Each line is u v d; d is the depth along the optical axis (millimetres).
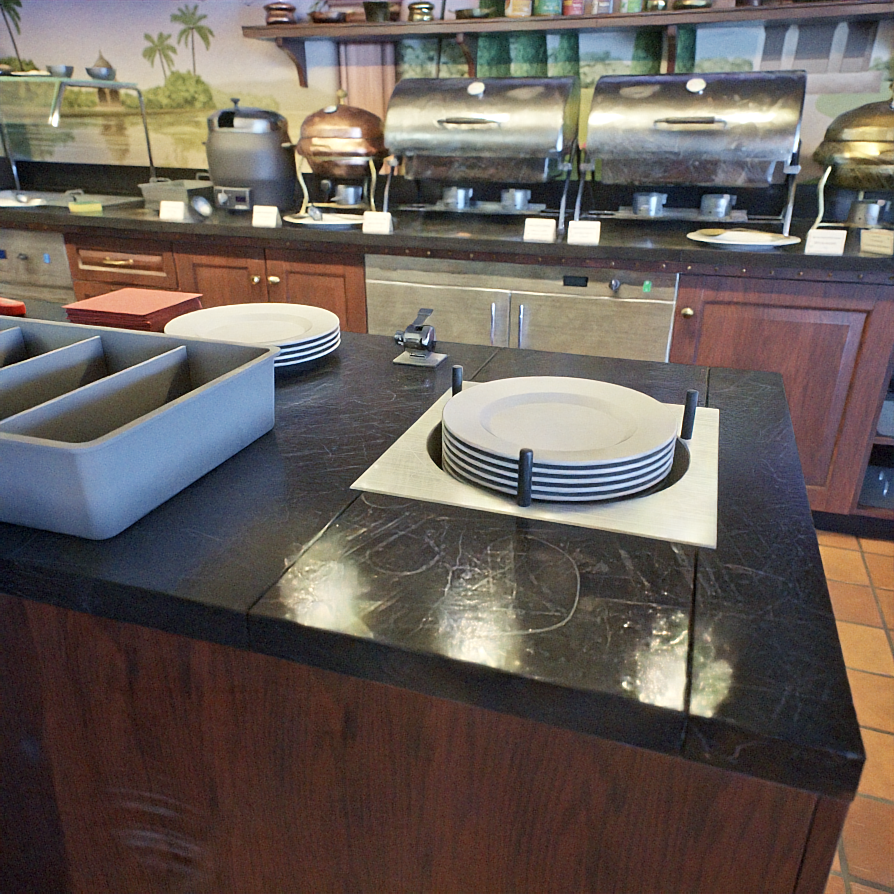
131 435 675
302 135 2706
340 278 2612
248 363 836
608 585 616
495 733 549
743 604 593
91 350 950
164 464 728
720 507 740
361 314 2632
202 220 2710
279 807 667
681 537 682
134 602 619
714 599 599
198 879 753
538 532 694
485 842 597
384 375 1113
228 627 595
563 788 548
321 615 578
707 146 2232
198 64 3307
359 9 3002
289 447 870
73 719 716
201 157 3476
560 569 637
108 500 664
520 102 2389
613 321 2355
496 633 558
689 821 521
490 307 2468
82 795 762
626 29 2643
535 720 529
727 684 510
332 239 2513
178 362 915
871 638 1969
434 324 2557
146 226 2730
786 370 2249
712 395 1036
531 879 596
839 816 480
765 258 2111
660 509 731
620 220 2759
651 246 2213
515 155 2431
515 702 528
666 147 2267
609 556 656
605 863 563
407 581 620
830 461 2318
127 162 3613
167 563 645
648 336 2338
